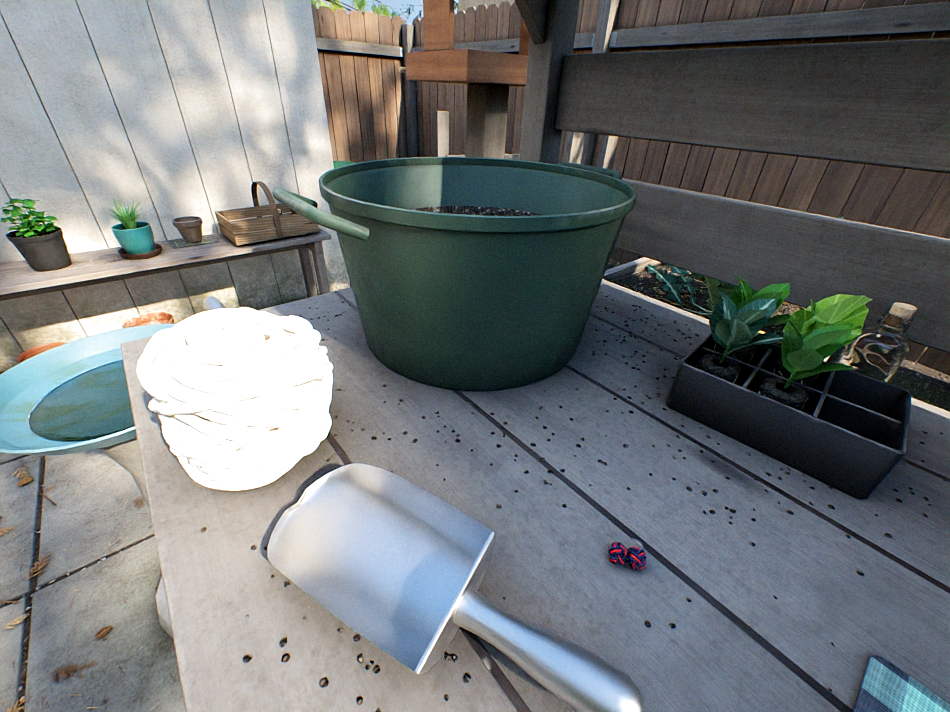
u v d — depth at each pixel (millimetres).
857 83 352
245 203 2067
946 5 1615
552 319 354
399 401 371
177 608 219
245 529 259
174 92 1724
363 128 4324
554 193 502
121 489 1287
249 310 297
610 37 2631
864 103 353
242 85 1855
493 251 294
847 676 204
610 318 528
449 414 359
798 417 304
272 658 201
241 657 201
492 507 280
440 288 317
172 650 928
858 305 313
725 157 2390
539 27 527
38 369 738
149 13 1581
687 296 1729
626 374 421
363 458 312
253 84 1878
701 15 2261
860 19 1797
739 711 191
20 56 1436
